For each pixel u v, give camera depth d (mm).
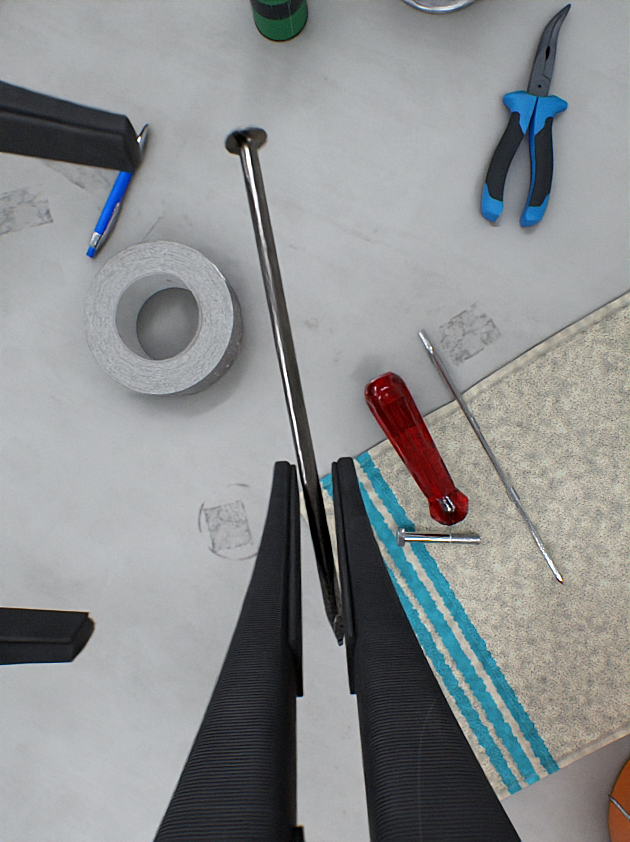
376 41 505
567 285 495
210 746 65
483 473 500
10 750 546
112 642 535
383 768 62
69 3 527
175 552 529
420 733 65
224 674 73
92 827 540
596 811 501
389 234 507
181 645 530
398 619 78
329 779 521
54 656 94
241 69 515
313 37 509
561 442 494
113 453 532
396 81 504
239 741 65
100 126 94
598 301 493
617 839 472
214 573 526
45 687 542
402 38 503
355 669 78
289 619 81
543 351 494
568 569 496
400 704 68
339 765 520
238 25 515
